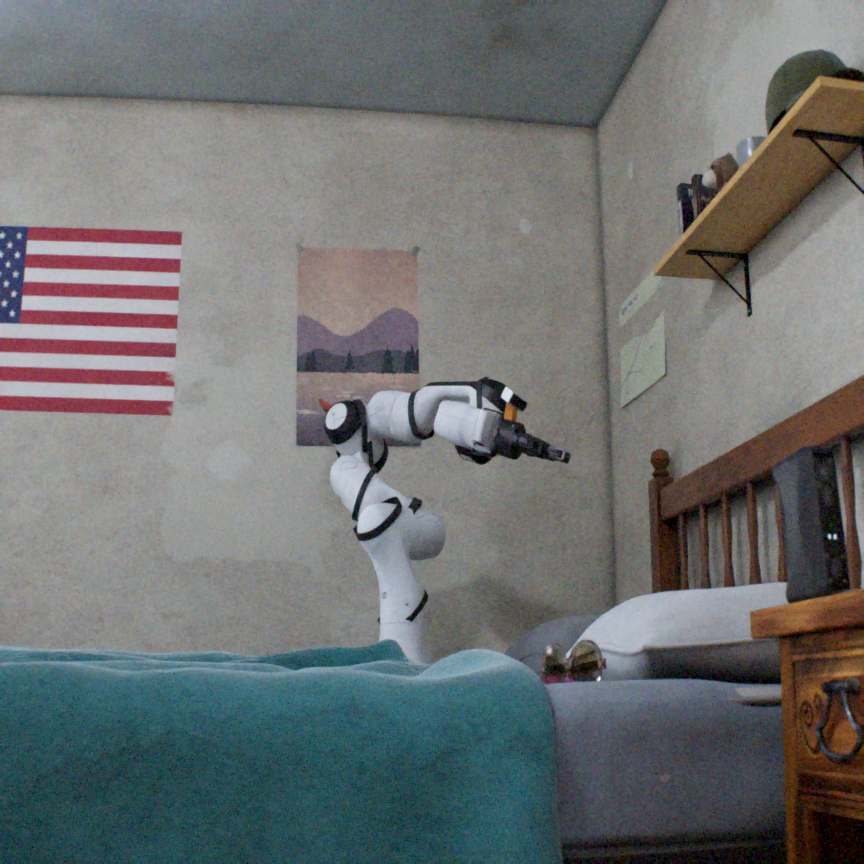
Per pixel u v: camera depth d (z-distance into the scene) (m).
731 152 2.615
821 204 2.147
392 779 1.291
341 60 3.387
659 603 1.599
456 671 1.543
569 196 3.751
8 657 1.690
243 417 3.421
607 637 1.744
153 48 3.287
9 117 3.494
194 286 3.480
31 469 3.283
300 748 1.285
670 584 2.871
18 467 3.277
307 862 1.258
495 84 3.539
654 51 3.196
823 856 1.259
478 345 3.590
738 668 1.494
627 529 3.387
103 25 3.155
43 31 3.165
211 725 1.278
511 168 3.737
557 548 3.496
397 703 1.328
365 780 1.284
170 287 3.466
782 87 1.943
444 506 3.466
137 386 3.386
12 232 3.419
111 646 3.218
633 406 3.358
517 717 1.339
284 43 3.285
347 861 1.260
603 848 1.351
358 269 3.578
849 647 1.130
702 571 2.612
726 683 1.463
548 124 3.795
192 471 3.362
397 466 3.467
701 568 2.764
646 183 3.265
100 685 1.284
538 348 3.621
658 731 1.384
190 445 3.377
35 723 1.243
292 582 3.343
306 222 3.582
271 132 3.626
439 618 3.392
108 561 3.266
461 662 1.561
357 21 3.180
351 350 3.519
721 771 1.385
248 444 3.406
